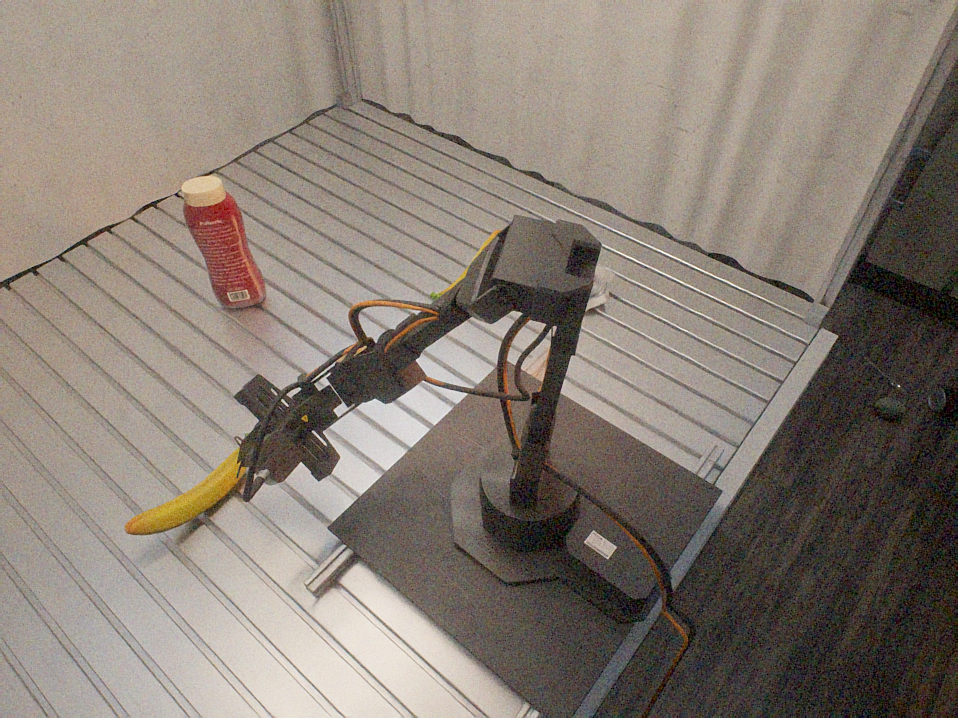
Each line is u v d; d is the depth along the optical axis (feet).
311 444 2.839
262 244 4.445
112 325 3.978
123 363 3.782
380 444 3.402
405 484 3.150
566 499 2.786
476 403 3.453
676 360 3.736
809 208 3.744
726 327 3.900
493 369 3.601
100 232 4.970
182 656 2.743
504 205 4.682
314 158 5.099
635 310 3.995
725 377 3.655
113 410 3.567
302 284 4.186
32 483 3.283
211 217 3.564
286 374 3.712
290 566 2.987
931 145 6.349
